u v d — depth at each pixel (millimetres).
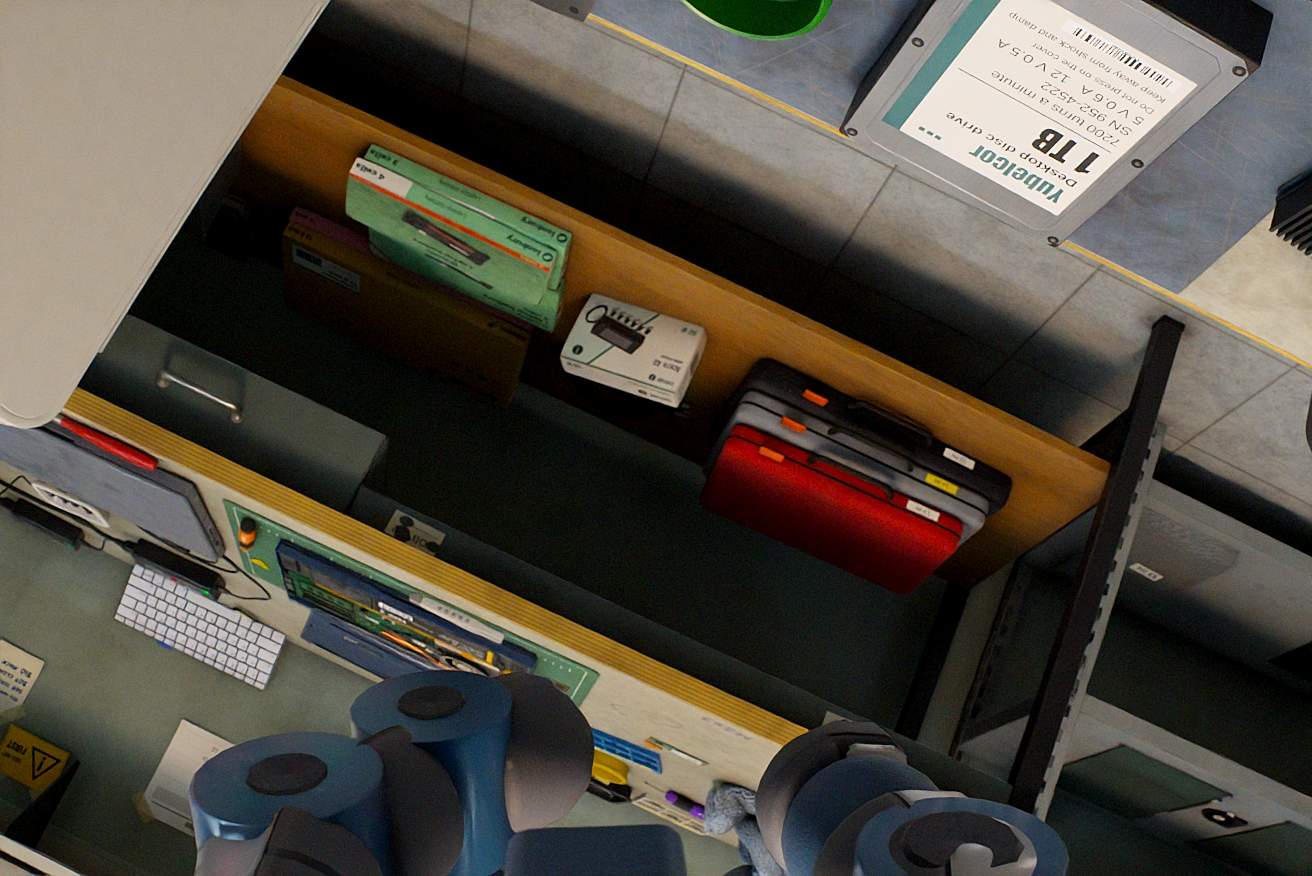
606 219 2381
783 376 2028
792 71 627
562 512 2471
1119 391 2220
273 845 161
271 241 2351
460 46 2118
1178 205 601
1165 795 2231
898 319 2296
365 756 182
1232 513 2393
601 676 1724
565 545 2454
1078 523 2371
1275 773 2547
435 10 2064
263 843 164
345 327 2388
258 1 1476
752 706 1689
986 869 178
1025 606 2565
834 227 2149
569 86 2102
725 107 2003
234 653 2274
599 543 2465
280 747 184
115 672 2255
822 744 215
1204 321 1985
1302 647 2425
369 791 174
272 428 1731
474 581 1679
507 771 195
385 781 180
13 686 2218
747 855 2010
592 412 2438
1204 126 555
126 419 1667
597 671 1711
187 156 1433
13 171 1279
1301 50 502
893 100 577
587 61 2033
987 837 184
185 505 1705
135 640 2277
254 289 2503
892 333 2339
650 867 117
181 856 2185
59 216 1325
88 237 1353
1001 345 2242
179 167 1427
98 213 1359
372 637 1938
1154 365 1978
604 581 2446
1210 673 2587
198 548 1874
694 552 2490
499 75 2145
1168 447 2299
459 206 1944
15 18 1257
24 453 1818
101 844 2168
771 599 2487
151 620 2275
